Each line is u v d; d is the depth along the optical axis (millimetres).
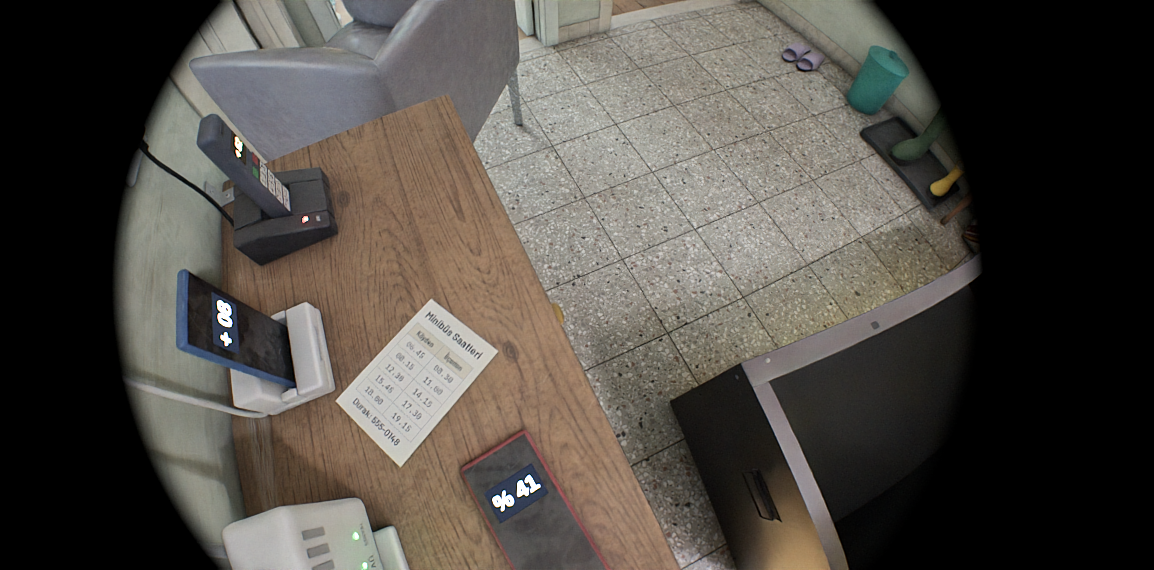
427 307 413
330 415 368
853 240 1318
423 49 792
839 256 1292
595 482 336
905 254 1286
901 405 1056
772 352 665
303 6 1248
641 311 1231
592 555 302
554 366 383
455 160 506
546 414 363
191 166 452
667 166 1488
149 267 327
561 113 1635
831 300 1221
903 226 1339
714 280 1269
